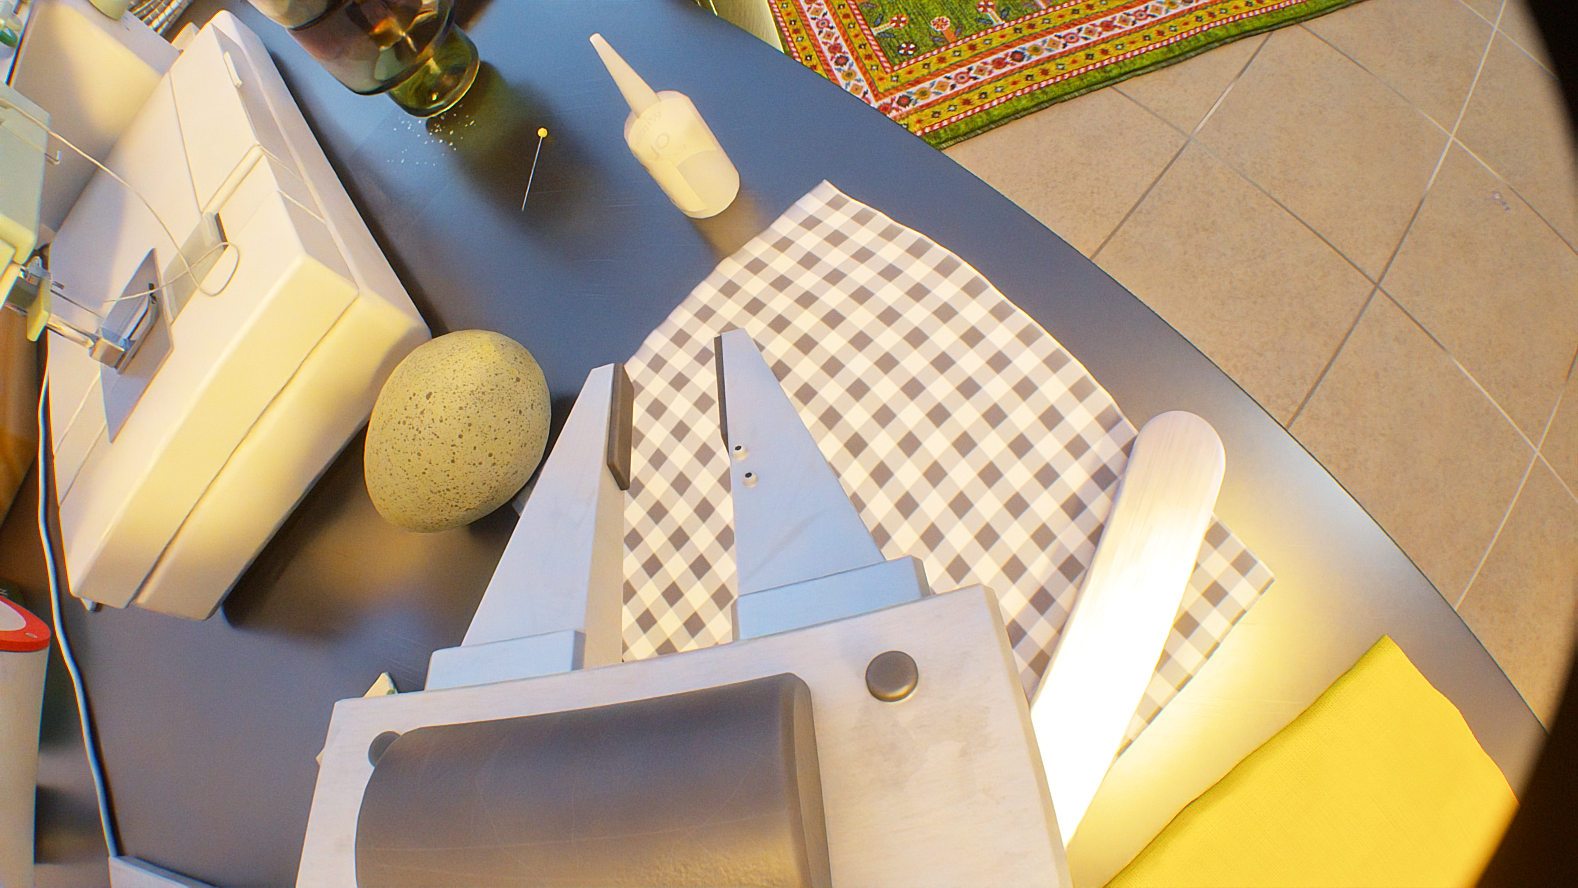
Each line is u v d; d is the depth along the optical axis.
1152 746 0.181
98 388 0.306
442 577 0.294
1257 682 0.173
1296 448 0.188
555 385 0.301
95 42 0.367
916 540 0.229
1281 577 0.179
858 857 0.073
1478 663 0.139
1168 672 0.184
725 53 0.325
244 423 0.283
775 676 0.083
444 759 0.079
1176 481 0.194
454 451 0.246
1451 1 0.773
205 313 0.276
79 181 0.413
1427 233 0.737
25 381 0.537
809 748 0.079
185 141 0.348
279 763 0.299
